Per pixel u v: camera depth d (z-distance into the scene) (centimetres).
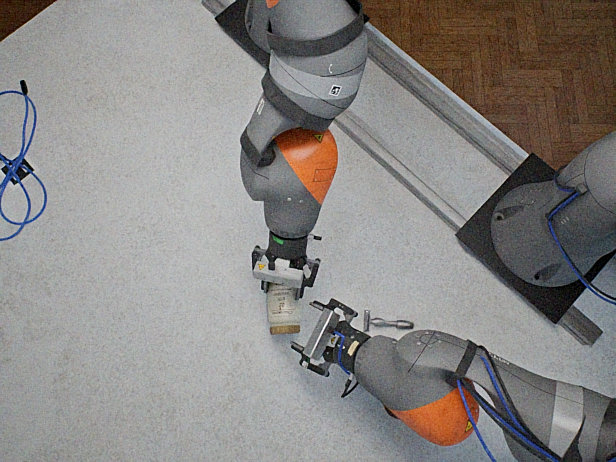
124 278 107.4
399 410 73.0
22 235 109.8
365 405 100.8
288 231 82.7
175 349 103.5
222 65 121.8
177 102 119.0
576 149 195.7
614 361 103.7
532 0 214.4
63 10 125.6
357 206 112.3
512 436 58.3
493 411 64.5
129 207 111.8
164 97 119.3
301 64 61.0
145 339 104.0
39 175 113.6
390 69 118.9
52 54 122.2
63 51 122.4
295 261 90.9
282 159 74.4
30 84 119.9
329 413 100.4
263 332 104.6
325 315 83.8
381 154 111.5
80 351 103.2
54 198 112.2
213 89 120.0
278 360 103.1
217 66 121.7
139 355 103.1
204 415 100.1
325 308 84.7
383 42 119.3
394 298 106.8
